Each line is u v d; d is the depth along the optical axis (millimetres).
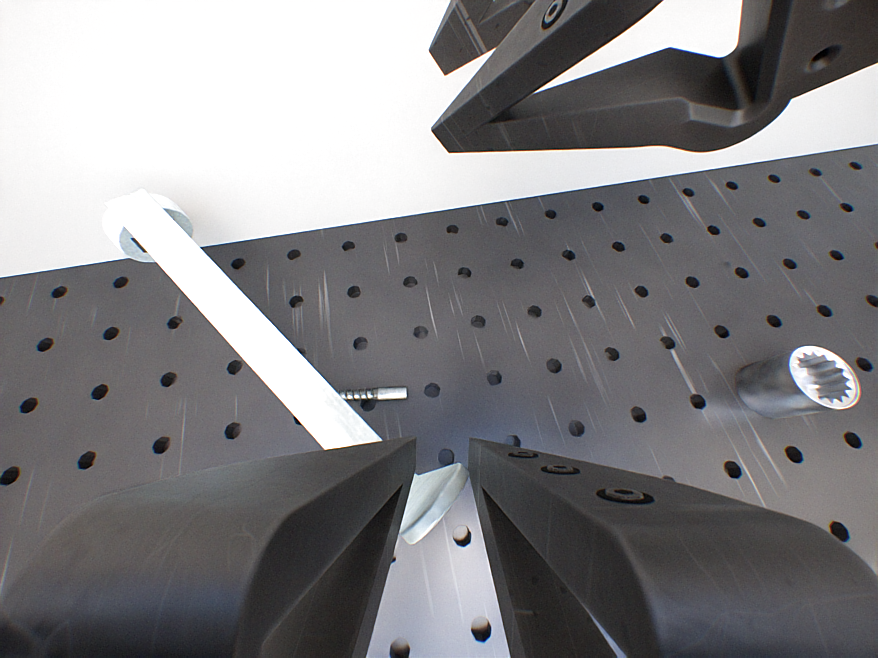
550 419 264
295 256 334
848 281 319
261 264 318
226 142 239
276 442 255
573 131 87
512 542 70
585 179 348
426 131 263
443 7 194
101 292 304
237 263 325
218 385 272
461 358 283
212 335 289
